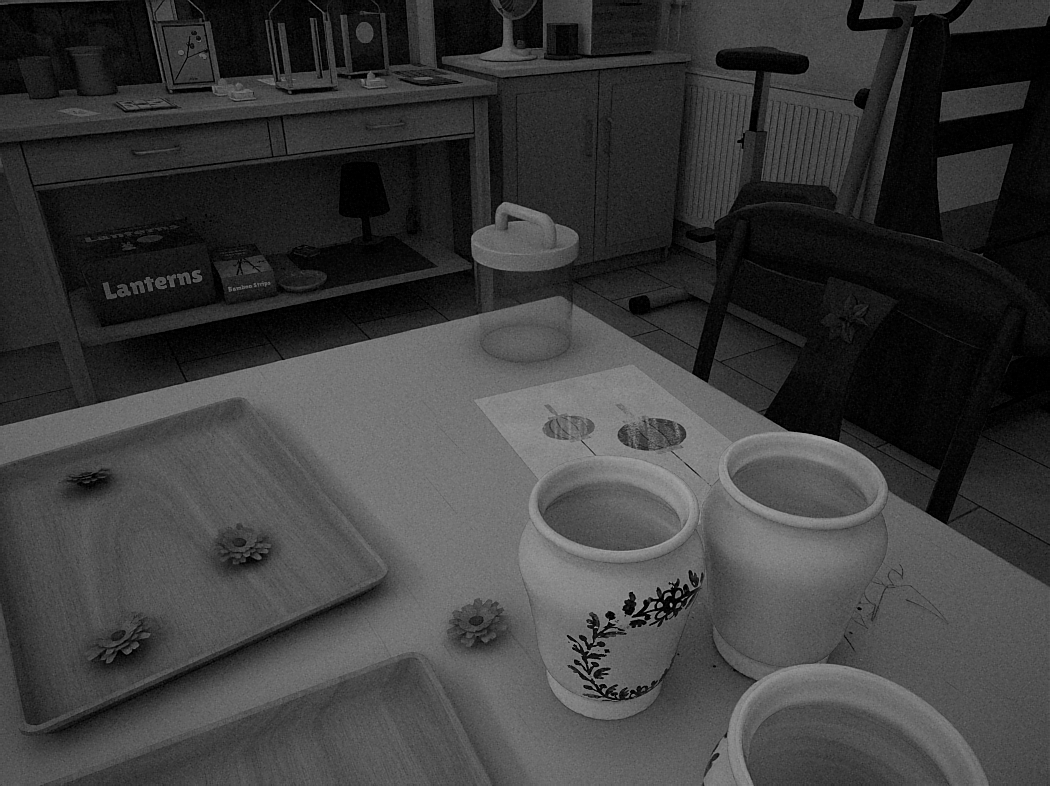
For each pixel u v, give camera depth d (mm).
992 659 580
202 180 2798
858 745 404
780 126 2844
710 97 3104
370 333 2813
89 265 2321
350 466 802
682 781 497
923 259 912
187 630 608
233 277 2524
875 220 2031
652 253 3412
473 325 1101
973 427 860
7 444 842
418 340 1060
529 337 1066
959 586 646
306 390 941
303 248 2934
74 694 556
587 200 3079
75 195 2620
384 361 1006
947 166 2458
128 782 492
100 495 759
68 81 3730
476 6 4560
